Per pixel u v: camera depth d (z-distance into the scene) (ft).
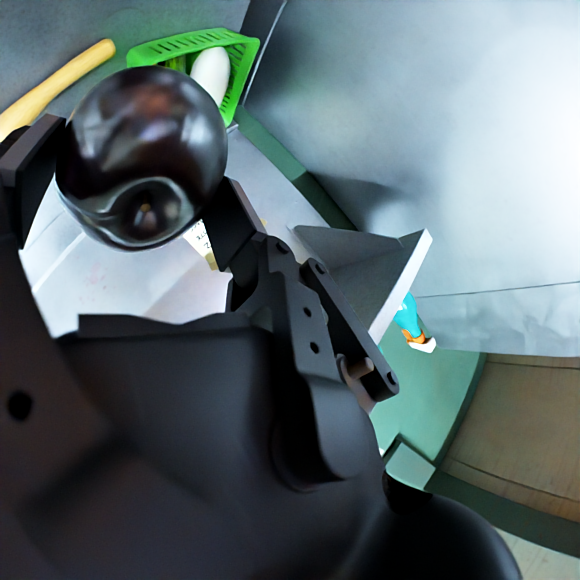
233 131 1.658
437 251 1.576
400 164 1.284
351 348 0.233
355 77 0.990
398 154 1.238
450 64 0.615
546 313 1.066
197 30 0.692
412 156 1.181
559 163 0.535
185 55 0.739
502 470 1.643
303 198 1.858
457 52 0.543
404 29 0.599
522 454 1.572
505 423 2.124
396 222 1.675
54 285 1.022
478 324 1.722
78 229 1.080
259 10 0.832
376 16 0.609
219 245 0.267
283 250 0.229
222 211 0.269
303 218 1.835
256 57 1.192
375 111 1.103
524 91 0.456
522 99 0.491
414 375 2.240
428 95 0.824
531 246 0.939
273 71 1.240
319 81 1.140
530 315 1.203
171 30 0.595
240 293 0.247
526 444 1.623
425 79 0.763
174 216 0.206
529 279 1.069
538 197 0.740
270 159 1.778
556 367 1.924
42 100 0.363
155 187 0.166
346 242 1.480
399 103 0.968
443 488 1.935
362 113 1.168
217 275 1.511
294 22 0.839
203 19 0.639
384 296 0.974
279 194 1.769
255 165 1.710
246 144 1.695
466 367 2.825
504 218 0.992
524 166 0.708
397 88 0.902
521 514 0.886
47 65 0.296
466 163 0.963
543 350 1.233
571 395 1.451
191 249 1.454
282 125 1.639
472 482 1.849
